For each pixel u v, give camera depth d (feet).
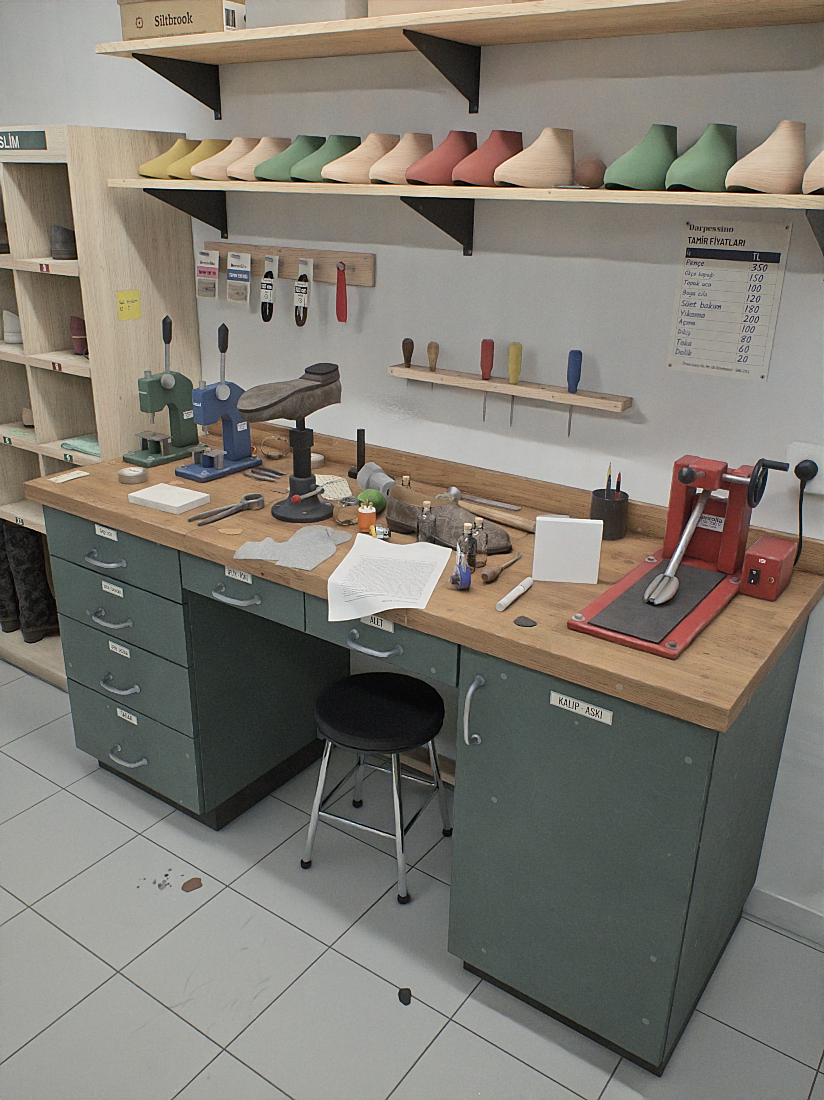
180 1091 5.773
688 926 5.331
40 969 6.631
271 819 8.239
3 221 9.114
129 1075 5.864
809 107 5.424
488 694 5.533
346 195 7.496
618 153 6.141
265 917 7.143
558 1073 5.940
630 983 5.567
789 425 6.028
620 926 5.479
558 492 7.094
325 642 8.681
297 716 8.589
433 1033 6.200
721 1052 6.109
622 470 6.811
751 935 7.073
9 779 8.704
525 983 6.097
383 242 7.425
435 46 6.094
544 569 5.921
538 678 5.280
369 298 7.670
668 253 6.147
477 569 6.106
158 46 6.881
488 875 5.994
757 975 6.715
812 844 6.826
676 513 6.056
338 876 7.581
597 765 5.223
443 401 7.549
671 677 4.811
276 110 7.646
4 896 7.293
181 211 8.443
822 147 5.447
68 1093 5.740
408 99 6.916
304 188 6.495
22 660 10.607
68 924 7.035
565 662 5.018
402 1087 5.825
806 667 6.449
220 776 7.874
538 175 5.763
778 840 6.978
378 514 7.075
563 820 5.489
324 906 7.264
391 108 7.022
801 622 5.708
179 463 8.229
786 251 5.717
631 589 5.692
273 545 6.351
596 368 6.689
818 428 5.930
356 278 7.609
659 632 5.149
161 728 7.723
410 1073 5.918
